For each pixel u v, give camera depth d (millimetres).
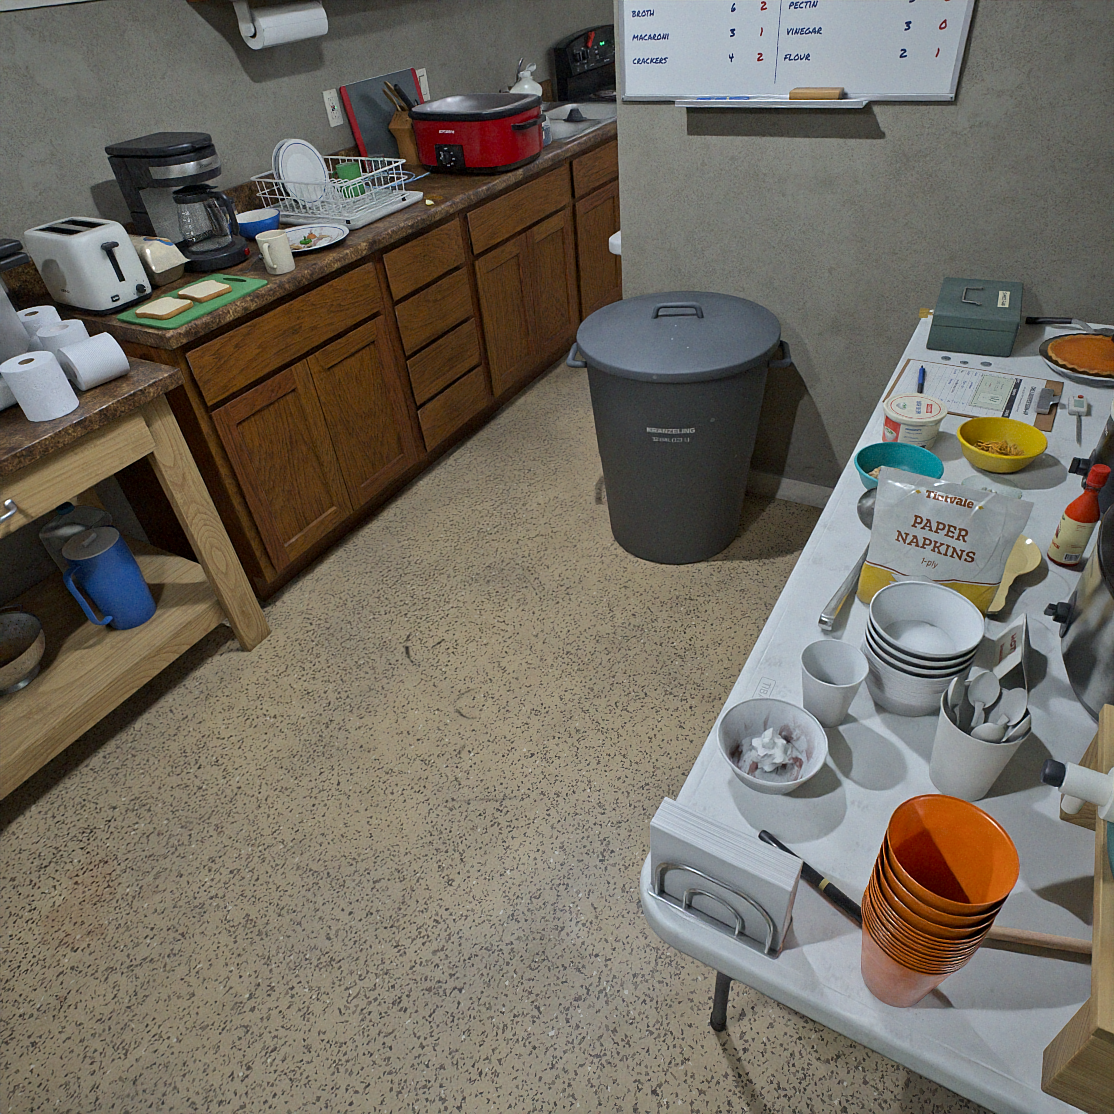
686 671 2078
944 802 648
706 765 976
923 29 1728
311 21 2422
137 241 2071
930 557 1055
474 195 2660
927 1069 719
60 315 2012
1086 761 834
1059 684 1029
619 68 2106
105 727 2095
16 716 1880
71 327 1768
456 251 2678
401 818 1798
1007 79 1712
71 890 1724
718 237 2242
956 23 1693
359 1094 1368
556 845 1711
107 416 1682
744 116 2021
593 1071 1366
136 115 2242
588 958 1517
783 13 1840
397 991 1499
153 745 2031
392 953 1556
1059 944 765
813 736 954
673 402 2011
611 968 1499
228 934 1616
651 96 2095
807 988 764
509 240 2964
